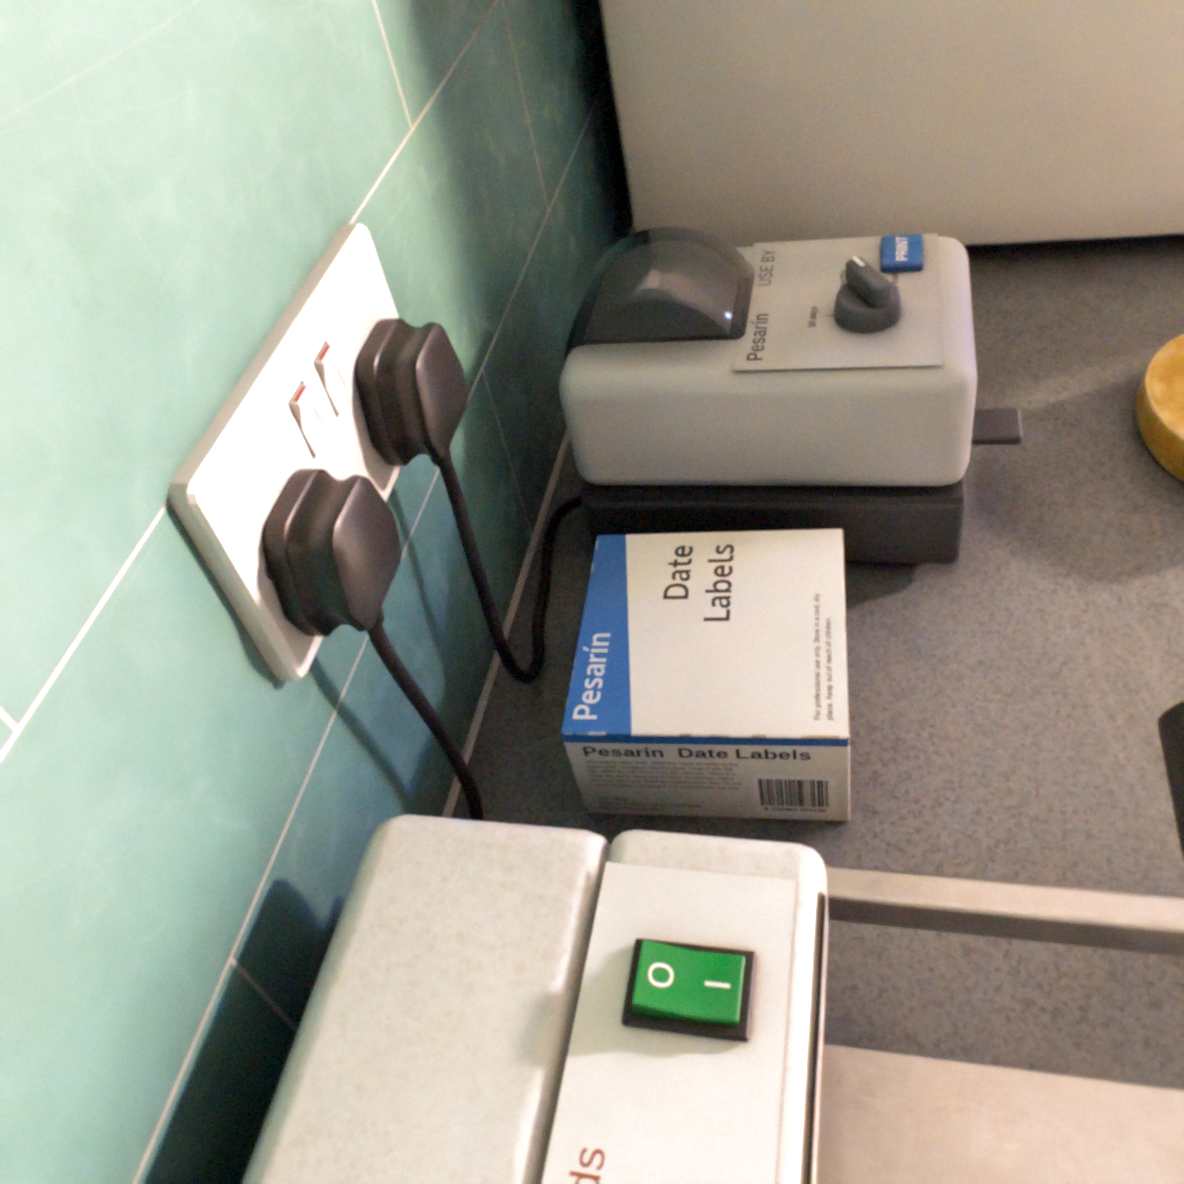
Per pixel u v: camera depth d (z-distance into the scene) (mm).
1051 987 399
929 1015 400
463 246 505
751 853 317
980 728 480
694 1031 282
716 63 663
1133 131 645
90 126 266
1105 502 560
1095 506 559
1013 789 457
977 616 523
